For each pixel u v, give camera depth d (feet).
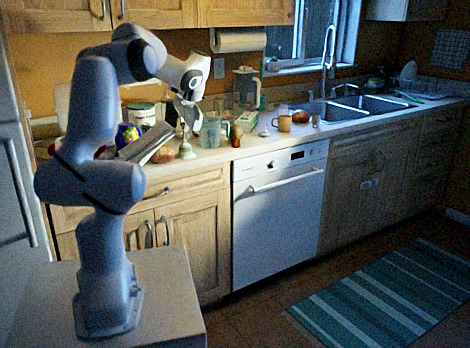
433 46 9.142
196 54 4.486
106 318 2.983
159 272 3.698
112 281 3.083
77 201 2.844
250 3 5.991
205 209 5.765
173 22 5.424
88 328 2.997
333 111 8.176
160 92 6.801
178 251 4.012
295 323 6.504
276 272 7.124
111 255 3.080
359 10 8.696
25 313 3.204
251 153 5.687
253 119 6.400
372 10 8.657
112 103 2.940
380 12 8.503
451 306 6.859
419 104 8.108
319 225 7.399
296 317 6.607
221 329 6.379
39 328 3.057
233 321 6.541
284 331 6.345
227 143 5.808
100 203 2.827
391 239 8.836
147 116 6.120
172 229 5.552
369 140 7.365
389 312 6.721
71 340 2.949
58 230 4.614
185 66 4.372
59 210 4.536
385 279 7.526
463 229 9.238
